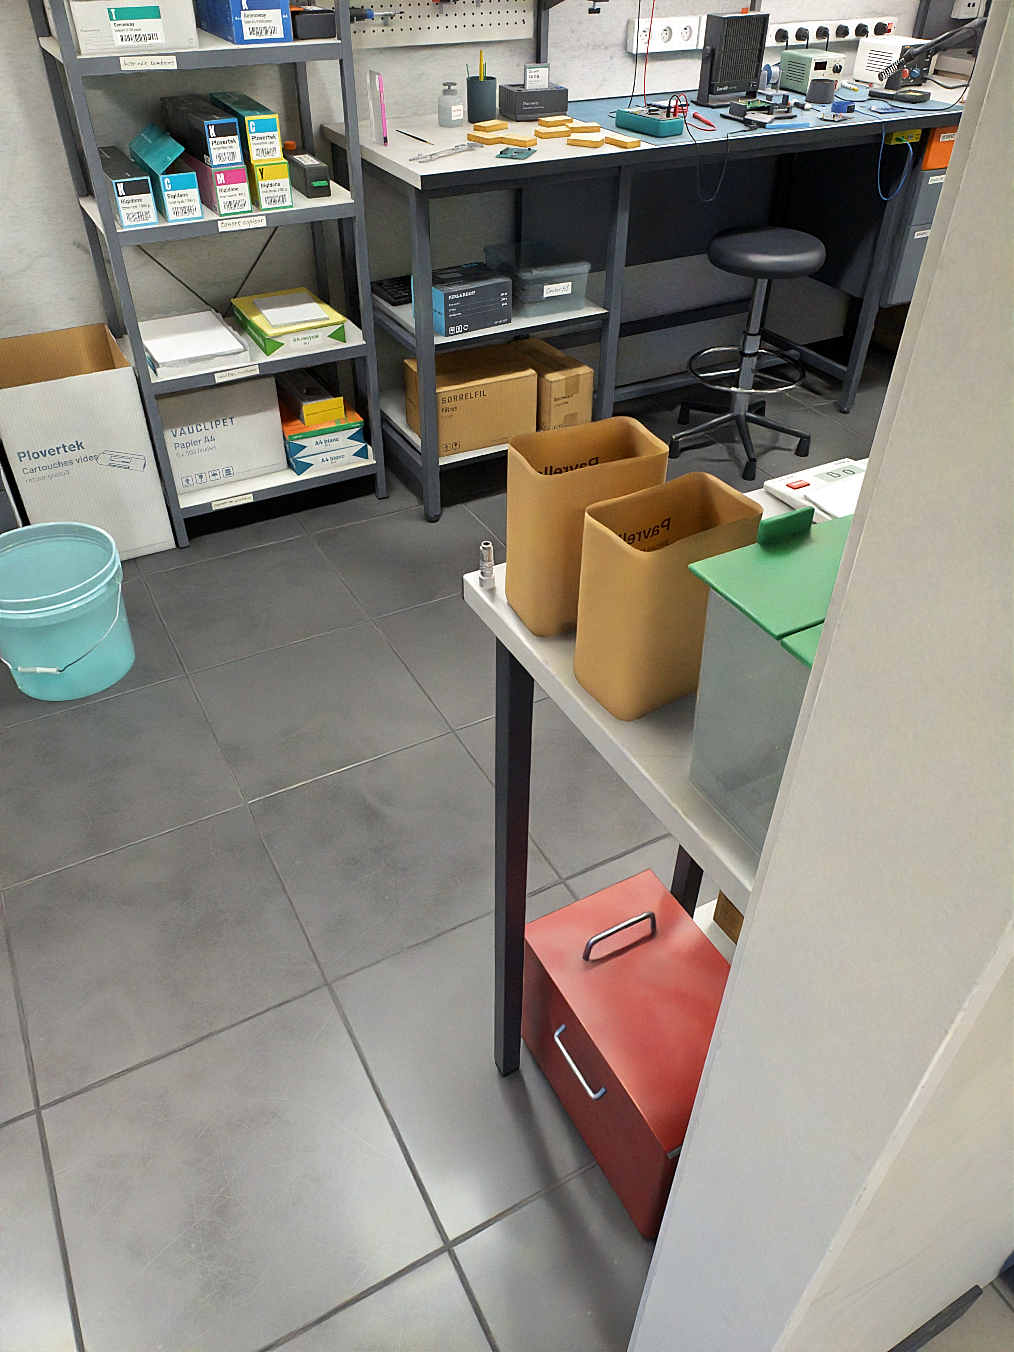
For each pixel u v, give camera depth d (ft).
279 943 5.420
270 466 8.771
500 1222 4.307
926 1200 2.186
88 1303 4.052
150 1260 4.179
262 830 6.057
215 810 6.183
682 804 2.326
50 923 5.512
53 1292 4.083
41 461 7.609
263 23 6.695
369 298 8.087
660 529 2.549
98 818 6.125
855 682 1.393
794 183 10.596
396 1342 3.952
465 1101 4.730
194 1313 4.027
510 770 3.452
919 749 1.321
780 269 8.547
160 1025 5.030
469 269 8.278
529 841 6.003
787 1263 2.136
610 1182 4.391
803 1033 1.796
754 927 1.837
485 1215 4.329
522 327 8.233
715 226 10.610
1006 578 1.119
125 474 7.986
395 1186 4.422
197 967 5.297
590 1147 4.496
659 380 10.463
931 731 1.292
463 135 7.922
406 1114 4.678
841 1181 1.834
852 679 1.396
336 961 5.333
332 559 8.450
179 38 6.482
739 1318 2.468
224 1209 4.341
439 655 7.423
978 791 1.251
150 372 7.772
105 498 8.021
